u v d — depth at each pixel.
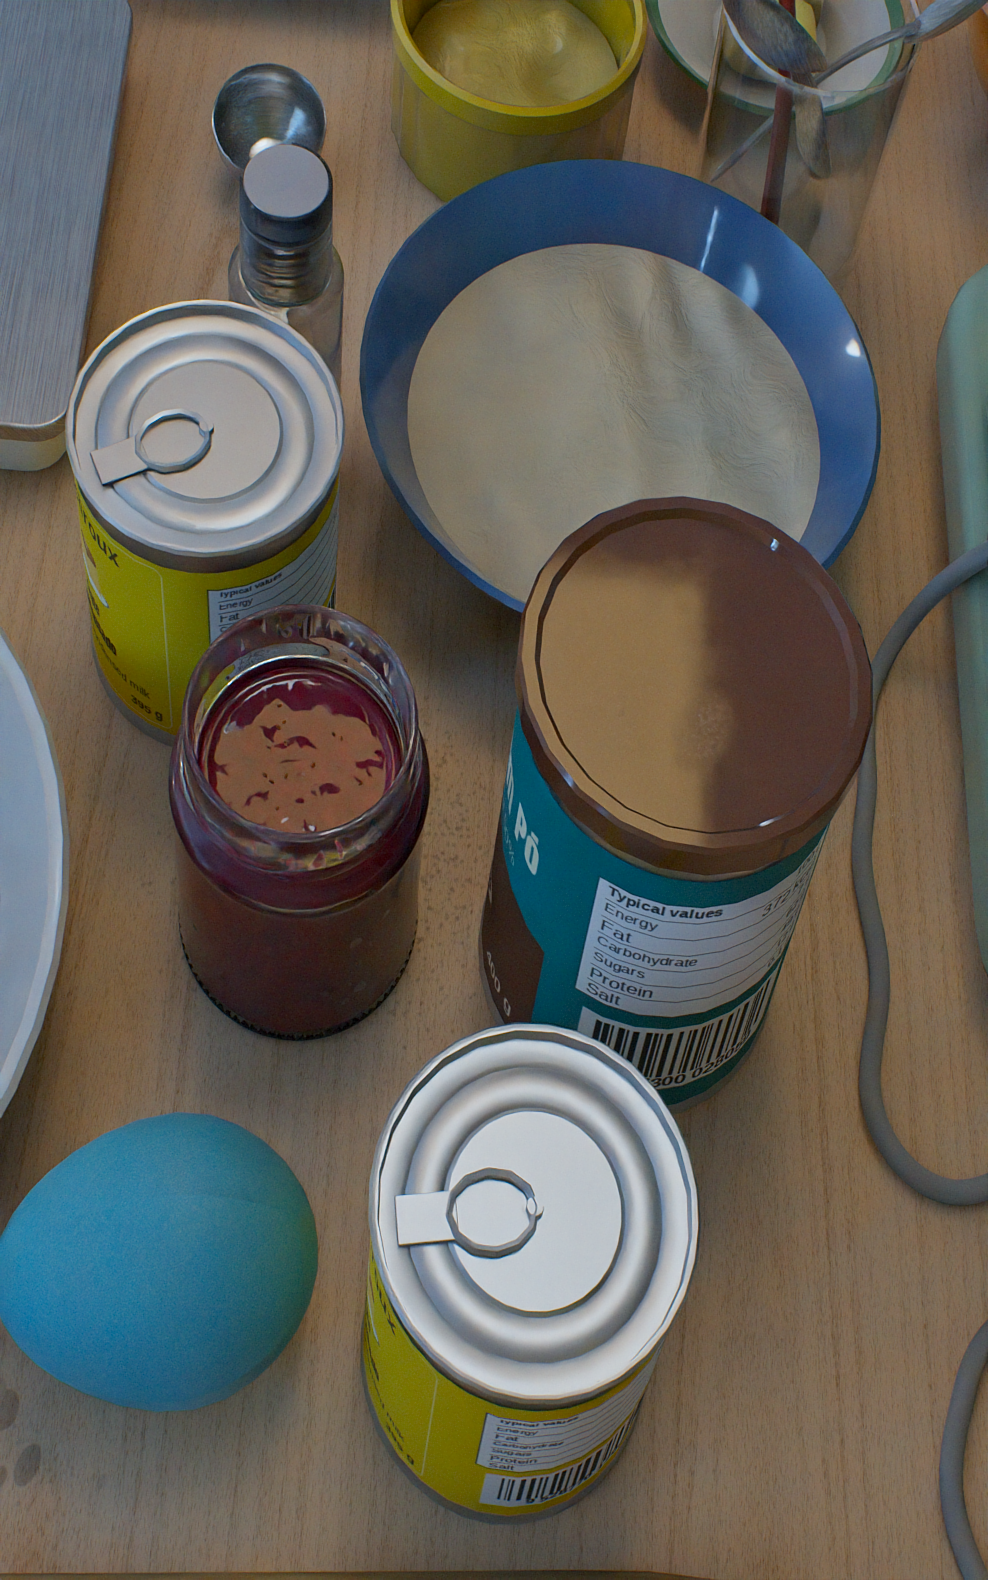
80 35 0.688
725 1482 0.506
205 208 0.690
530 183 0.657
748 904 0.476
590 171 0.661
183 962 0.557
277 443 0.545
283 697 0.522
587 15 0.724
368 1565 0.488
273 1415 0.502
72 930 0.558
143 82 0.715
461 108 0.666
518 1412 0.438
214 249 0.681
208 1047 0.546
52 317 0.628
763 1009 0.545
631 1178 0.458
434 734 0.601
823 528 0.612
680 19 0.742
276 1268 0.469
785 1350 0.524
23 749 0.541
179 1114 0.486
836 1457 0.512
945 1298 0.535
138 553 0.530
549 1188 0.455
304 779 0.511
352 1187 0.532
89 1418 0.497
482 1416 0.444
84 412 0.543
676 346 0.657
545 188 0.659
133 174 0.693
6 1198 0.521
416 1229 0.446
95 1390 0.471
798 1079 0.560
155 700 0.576
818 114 0.655
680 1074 0.535
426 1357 0.439
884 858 0.597
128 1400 0.471
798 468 0.633
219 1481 0.494
